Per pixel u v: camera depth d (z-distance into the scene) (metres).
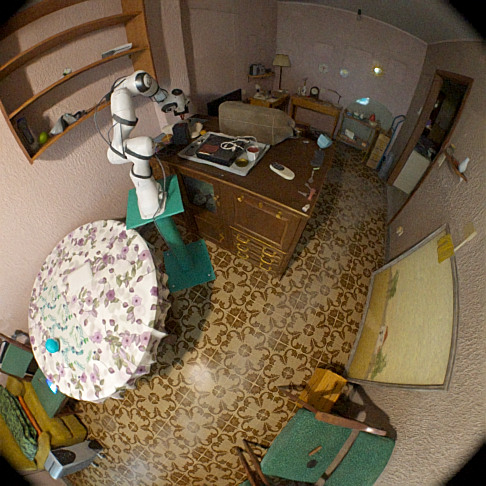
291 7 1.423
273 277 1.680
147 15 0.583
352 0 0.660
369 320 1.311
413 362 0.618
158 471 0.676
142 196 0.890
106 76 0.790
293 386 1.164
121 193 1.490
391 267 1.369
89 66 0.527
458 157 0.683
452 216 0.751
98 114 0.929
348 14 1.102
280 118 1.026
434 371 0.435
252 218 1.176
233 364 1.286
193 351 1.341
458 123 0.610
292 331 1.413
